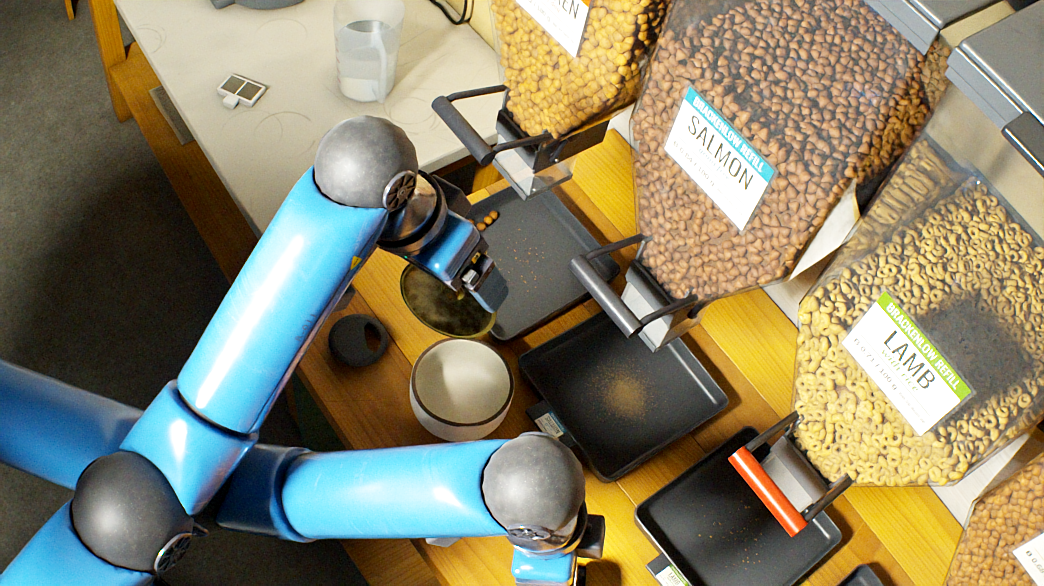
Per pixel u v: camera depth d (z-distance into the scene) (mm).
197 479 649
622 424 1194
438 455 697
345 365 1186
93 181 2300
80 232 2214
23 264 2140
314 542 1910
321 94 1498
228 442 659
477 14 1598
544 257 1311
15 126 2360
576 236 1334
